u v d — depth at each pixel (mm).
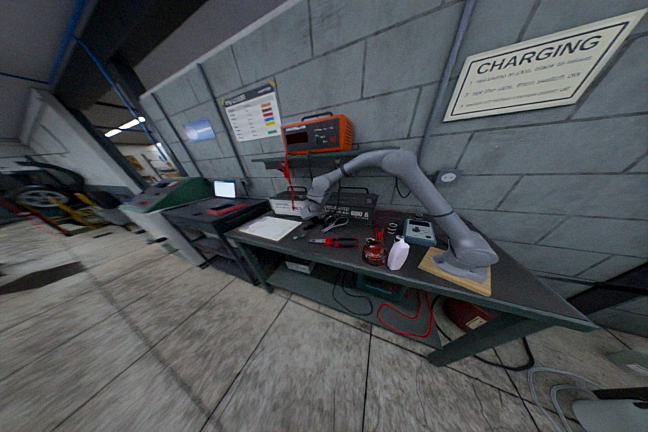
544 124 474
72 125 1761
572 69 397
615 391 506
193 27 1009
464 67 464
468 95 494
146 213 976
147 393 659
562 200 559
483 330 435
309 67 627
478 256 308
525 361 674
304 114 746
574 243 620
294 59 631
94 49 1028
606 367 640
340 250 522
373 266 436
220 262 1353
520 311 303
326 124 543
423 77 517
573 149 480
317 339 812
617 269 614
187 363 751
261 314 967
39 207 2751
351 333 828
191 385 674
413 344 762
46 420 605
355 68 572
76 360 795
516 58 420
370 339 796
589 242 599
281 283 989
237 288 1183
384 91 578
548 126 473
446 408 567
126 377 715
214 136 1075
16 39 1004
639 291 352
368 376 663
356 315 757
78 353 826
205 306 1050
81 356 811
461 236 334
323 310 964
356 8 487
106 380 710
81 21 917
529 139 504
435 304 952
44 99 1596
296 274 1057
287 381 665
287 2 553
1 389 705
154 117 1231
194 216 851
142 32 853
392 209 861
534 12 378
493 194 632
